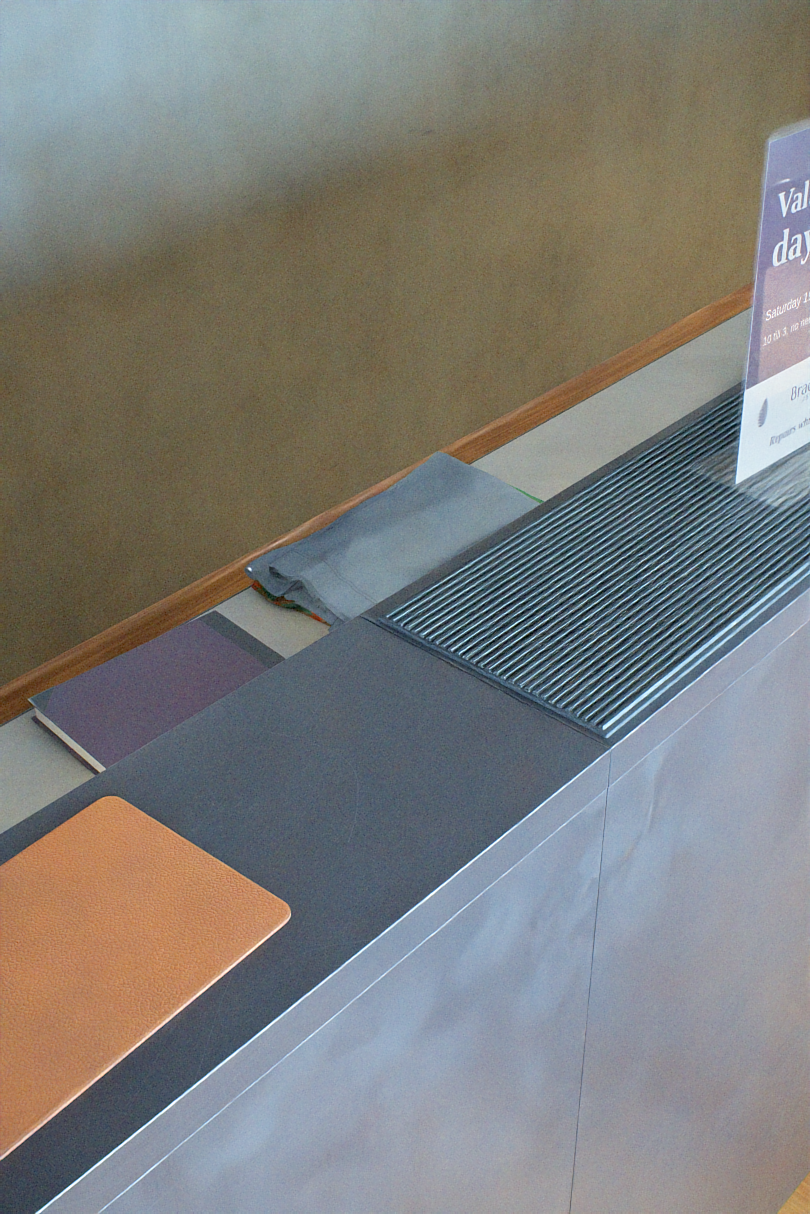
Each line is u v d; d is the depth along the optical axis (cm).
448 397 336.9
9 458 251.2
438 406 335.4
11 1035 81.0
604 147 345.2
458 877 91.6
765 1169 177.7
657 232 376.3
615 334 379.8
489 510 163.3
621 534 122.8
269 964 85.4
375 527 158.0
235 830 94.7
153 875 91.0
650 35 342.0
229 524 298.4
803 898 147.4
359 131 283.7
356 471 322.3
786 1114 175.2
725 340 208.5
